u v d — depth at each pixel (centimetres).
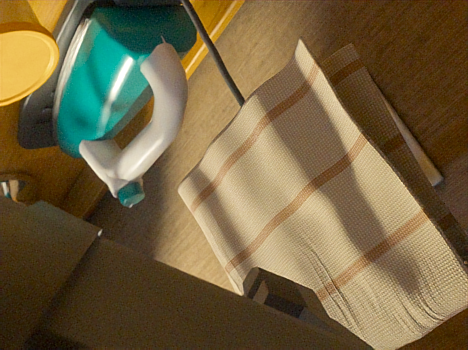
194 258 87.3
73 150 82.1
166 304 10.4
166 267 11.8
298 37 70.2
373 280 35.8
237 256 43.6
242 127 41.7
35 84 62.7
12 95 62.8
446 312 33.4
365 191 35.9
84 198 101.2
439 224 34.7
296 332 11.5
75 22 70.3
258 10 73.9
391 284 35.0
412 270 34.2
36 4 67.6
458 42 57.4
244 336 10.5
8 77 60.4
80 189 101.8
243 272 43.3
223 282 83.6
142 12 69.3
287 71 39.1
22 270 7.1
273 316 11.7
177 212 88.8
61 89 77.2
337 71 38.1
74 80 73.8
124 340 8.9
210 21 76.3
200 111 83.0
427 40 59.5
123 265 11.0
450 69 58.2
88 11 69.8
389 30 62.2
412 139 61.0
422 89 60.4
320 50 68.3
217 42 79.4
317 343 11.5
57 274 7.6
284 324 11.6
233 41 77.4
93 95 72.5
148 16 69.3
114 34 66.5
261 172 41.0
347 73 37.8
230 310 11.2
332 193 37.0
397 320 35.2
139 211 95.2
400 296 34.7
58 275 7.6
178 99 67.2
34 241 8.7
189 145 85.4
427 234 33.4
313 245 38.8
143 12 69.4
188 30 70.7
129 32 66.9
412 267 34.2
